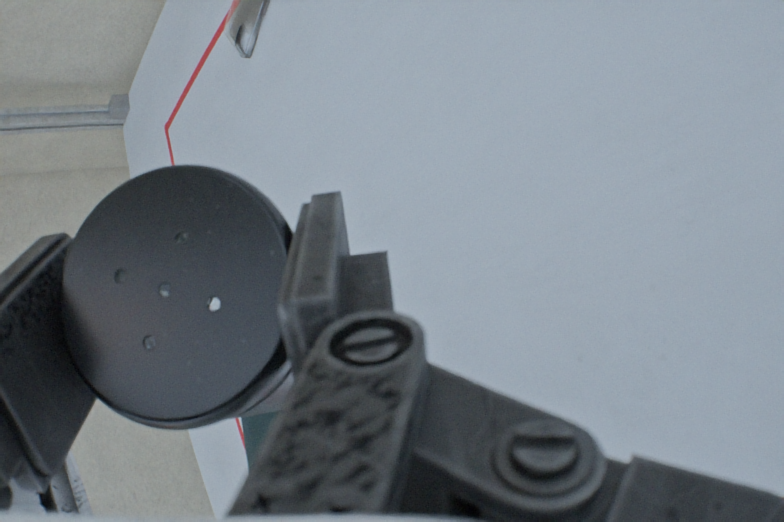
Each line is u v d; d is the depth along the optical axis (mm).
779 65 217
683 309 276
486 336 392
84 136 1233
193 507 1277
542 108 331
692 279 270
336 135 499
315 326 65
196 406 82
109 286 87
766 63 222
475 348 401
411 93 418
